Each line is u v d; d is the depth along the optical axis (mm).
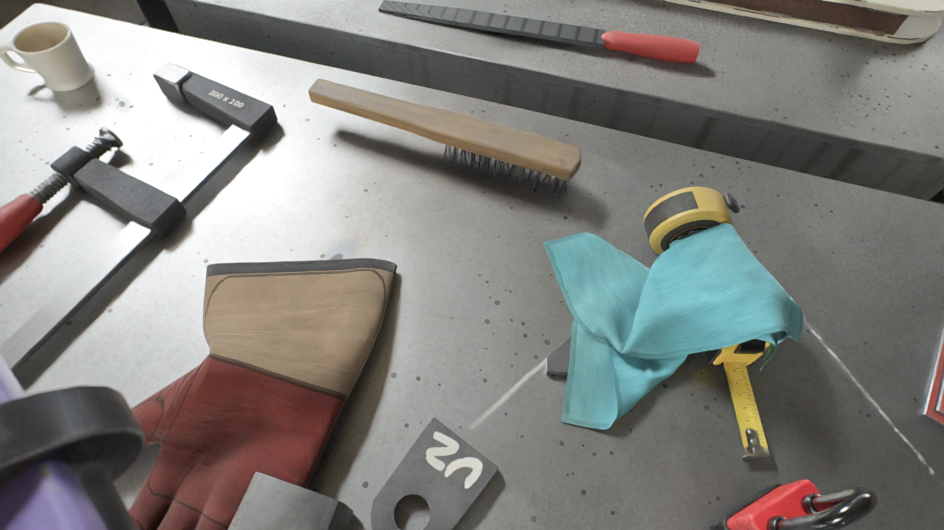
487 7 690
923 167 620
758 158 679
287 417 366
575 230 497
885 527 364
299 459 358
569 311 451
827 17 670
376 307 428
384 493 360
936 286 473
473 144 501
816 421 404
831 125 585
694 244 429
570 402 407
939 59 655
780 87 618
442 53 642
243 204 505
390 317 444
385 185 522
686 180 535
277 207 504
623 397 396
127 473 373
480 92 726
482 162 541
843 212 517
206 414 358
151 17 803
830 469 385
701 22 685
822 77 630
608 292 451
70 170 491
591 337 429
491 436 393
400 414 400
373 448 386
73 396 80
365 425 395
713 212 424
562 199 517
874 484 380
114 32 645
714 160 551
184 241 481
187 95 556
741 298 383
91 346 424
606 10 694
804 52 656
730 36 670
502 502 368
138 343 426
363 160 539
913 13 635
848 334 445
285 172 528
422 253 479
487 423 398
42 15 660
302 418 367
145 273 461
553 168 488
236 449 361
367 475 376
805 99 608
